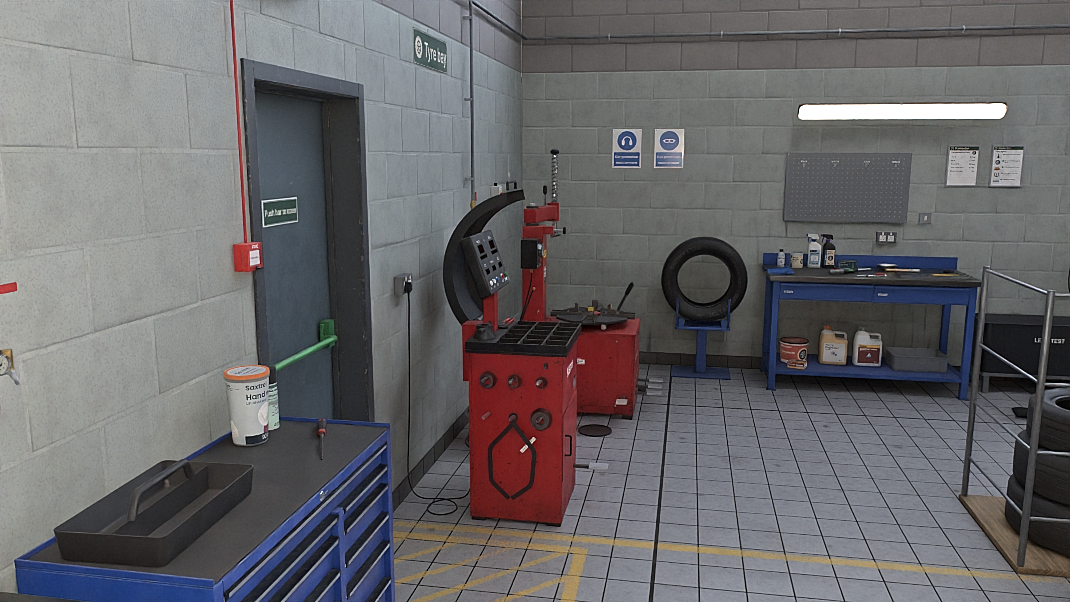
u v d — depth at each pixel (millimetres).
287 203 3259
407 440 4342
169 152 2280
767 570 3584
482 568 3593
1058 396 3947
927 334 6671
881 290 6076
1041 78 6207
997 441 5218
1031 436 3472
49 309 1867
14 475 1785
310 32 3091
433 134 4601
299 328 3410
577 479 4583
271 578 1935
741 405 5953
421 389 4545
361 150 3571
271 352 3185
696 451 5027
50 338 1873
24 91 1776
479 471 4016
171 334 2314
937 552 3751
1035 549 3719
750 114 6628
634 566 3614
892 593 3398
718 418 5656
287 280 3293
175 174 2307
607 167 6908
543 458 3944
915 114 6235
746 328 6927
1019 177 6345
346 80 3422
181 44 2313
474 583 3467
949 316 6550
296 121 3322
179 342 2352
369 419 3774
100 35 1998
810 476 4637
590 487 4473
